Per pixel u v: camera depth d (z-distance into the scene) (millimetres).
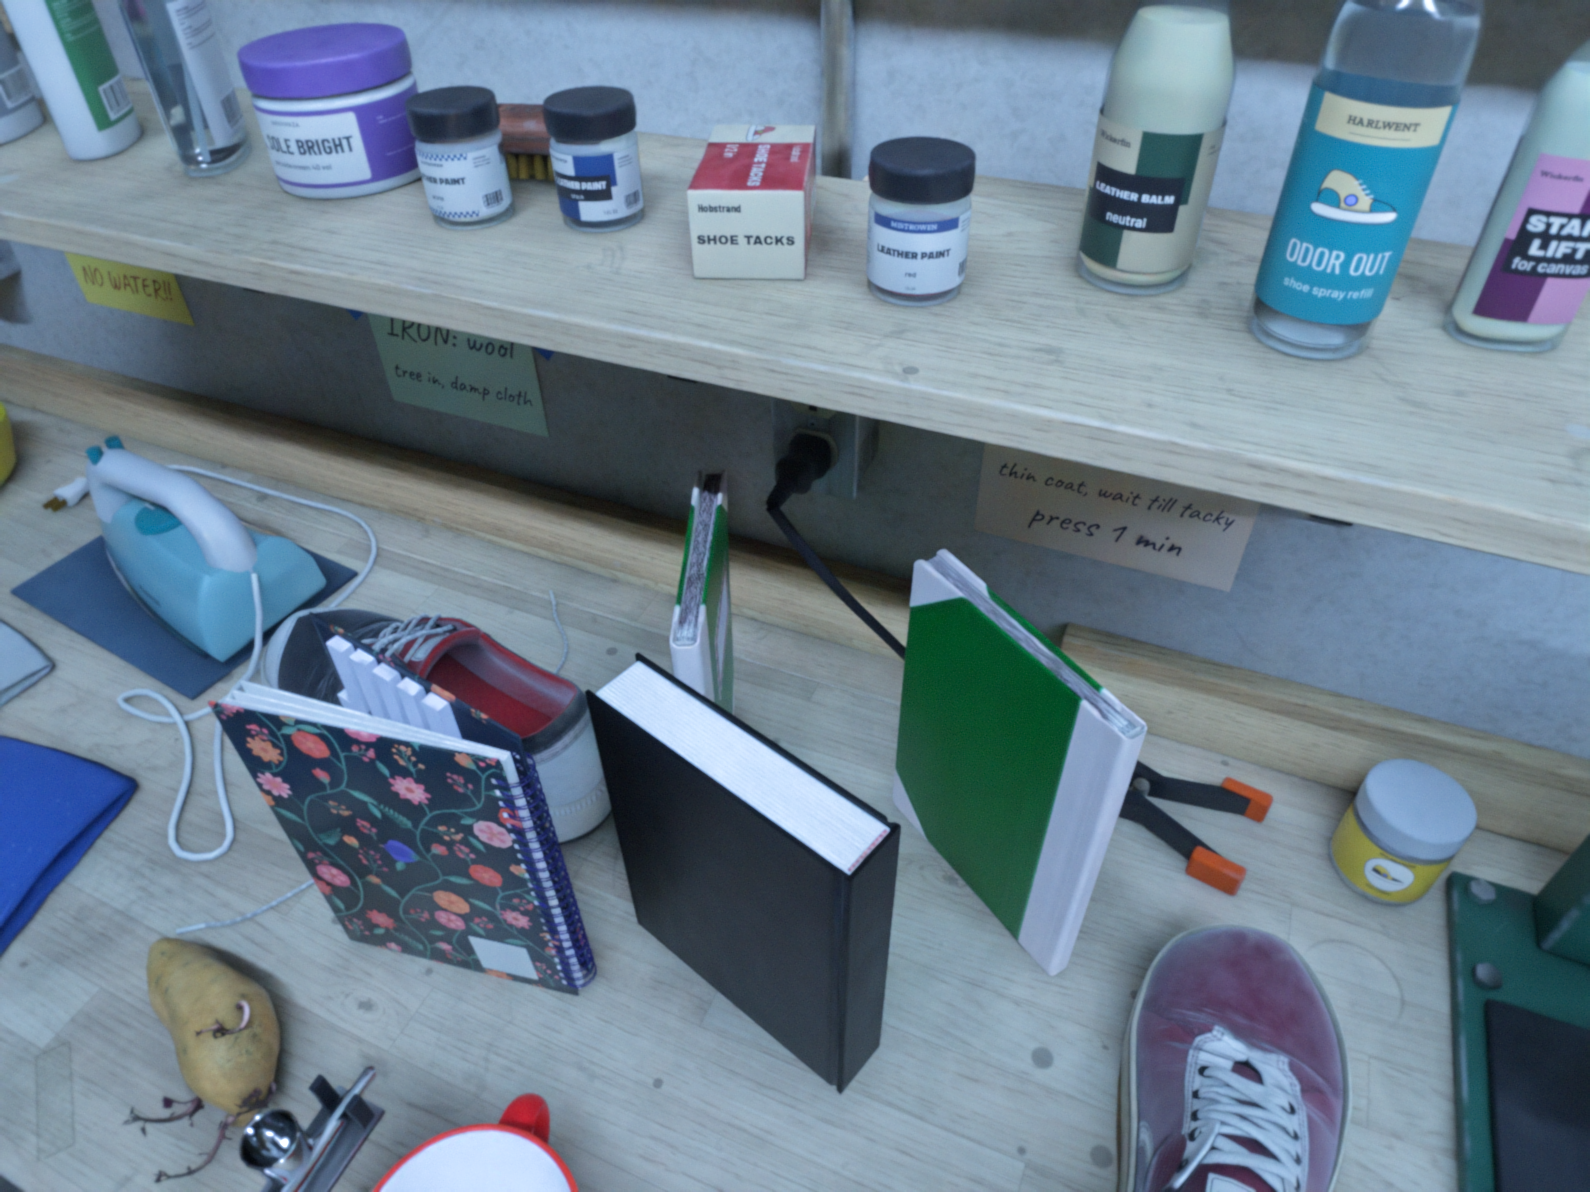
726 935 523
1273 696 656
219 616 751
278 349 881
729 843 457
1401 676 631
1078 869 515
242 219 515
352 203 527
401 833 501
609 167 468
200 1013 520
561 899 540
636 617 823
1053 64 496
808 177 441
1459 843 570
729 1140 520
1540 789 616
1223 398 365
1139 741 450
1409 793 593
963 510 690
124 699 756
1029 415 363
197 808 683
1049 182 532
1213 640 673
